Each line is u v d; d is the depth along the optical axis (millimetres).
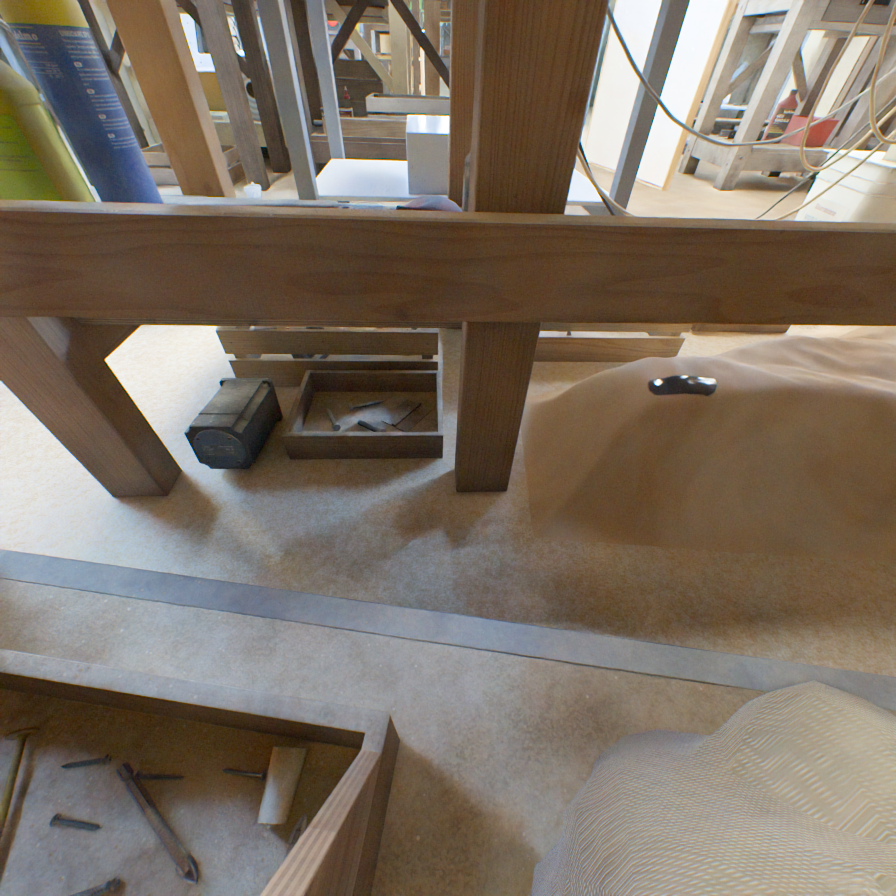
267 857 242
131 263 333
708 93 2333
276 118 2039
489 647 343
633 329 838
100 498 589
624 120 2376
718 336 1015
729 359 653
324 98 1206
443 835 260
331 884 140
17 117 351
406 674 327
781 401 525
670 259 351
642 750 177
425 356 760
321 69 1160
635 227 330
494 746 294
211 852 242
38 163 372
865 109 2020
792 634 481
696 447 548
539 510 596
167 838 240
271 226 318
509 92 284
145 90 657
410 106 1763
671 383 576
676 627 482
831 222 352
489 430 525
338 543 549
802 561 553
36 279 339
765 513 562
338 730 231
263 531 558
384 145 1800
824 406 519
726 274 363
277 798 246
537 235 332
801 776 130
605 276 359
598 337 849
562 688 323
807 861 102
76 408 470
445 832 261
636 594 510
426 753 290
